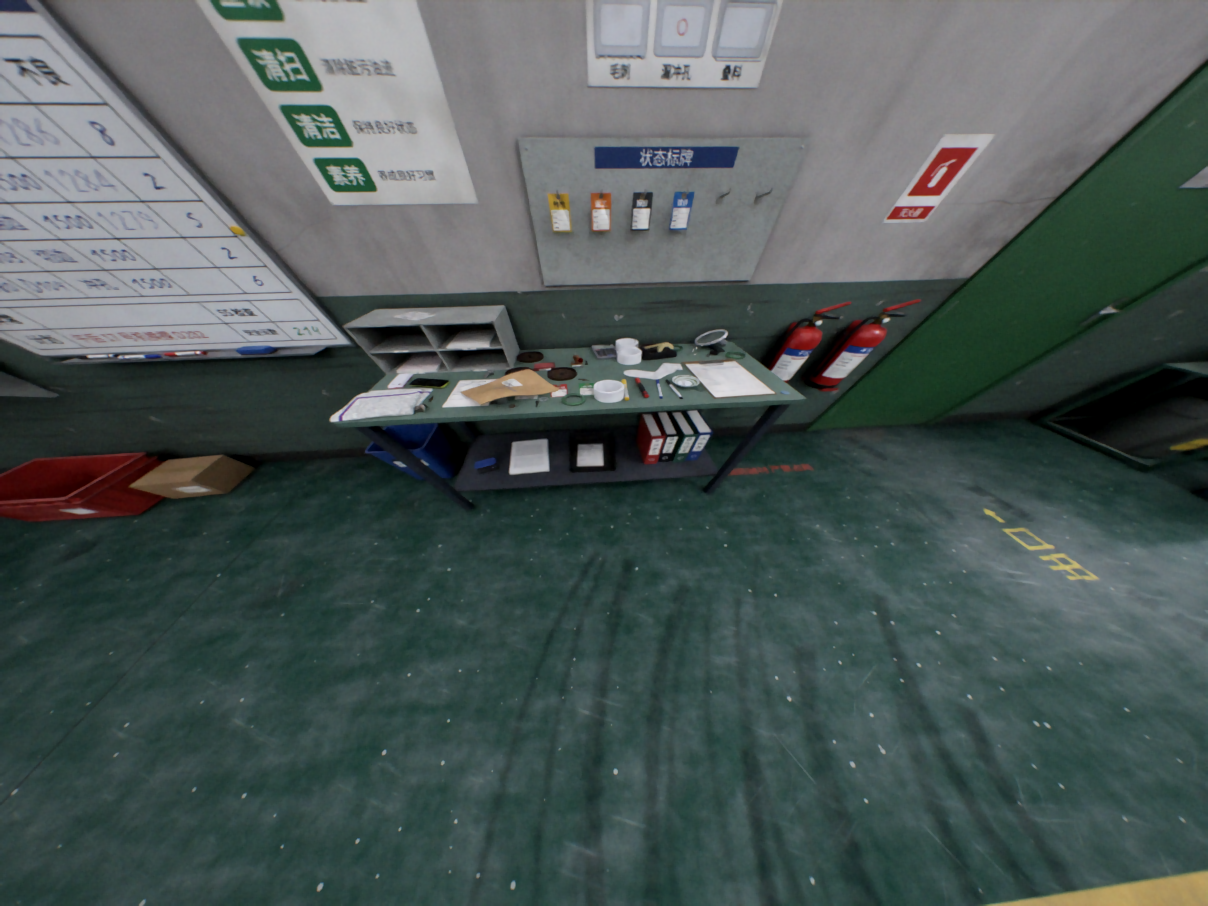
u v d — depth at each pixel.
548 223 0.825
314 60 0.569
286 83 0.590
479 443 1.619
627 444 1.597
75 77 0.557
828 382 1.364
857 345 1.186
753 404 0.864
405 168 0.711
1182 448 1.650
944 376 1.601
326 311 0.999
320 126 0.643
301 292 0.933
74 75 0.555
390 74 0.590
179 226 0.764
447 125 0.656
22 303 0.897
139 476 1.512
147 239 0.783
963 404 1.848
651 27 0.566
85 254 0.801
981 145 0.759
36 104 0.580
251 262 0.849
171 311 0.953
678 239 0.887
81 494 1.335
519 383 0.933
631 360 1.047
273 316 0.994
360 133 0.656
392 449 0.952
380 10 0.528
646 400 0.862
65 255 0.799
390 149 0.681
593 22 0.556
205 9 0.515
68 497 1.293
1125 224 0.966
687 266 0.960
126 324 0.979
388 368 1.022
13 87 0.561
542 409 0.829
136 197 0.709
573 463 1.475
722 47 0.593
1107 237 0.999
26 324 0.953
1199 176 0.859
